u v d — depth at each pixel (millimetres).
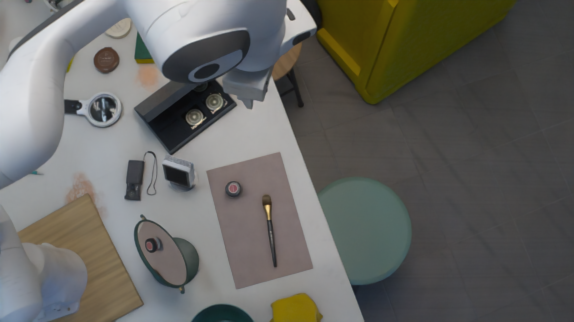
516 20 2410
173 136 1388
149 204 1348
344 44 2188
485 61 2342
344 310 1292
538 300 2057
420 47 1941
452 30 2014
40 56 604
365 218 1664
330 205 1671
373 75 2038
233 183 1342
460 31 2101
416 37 1807
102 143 1388
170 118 1394
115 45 1467
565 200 2177
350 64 2194
